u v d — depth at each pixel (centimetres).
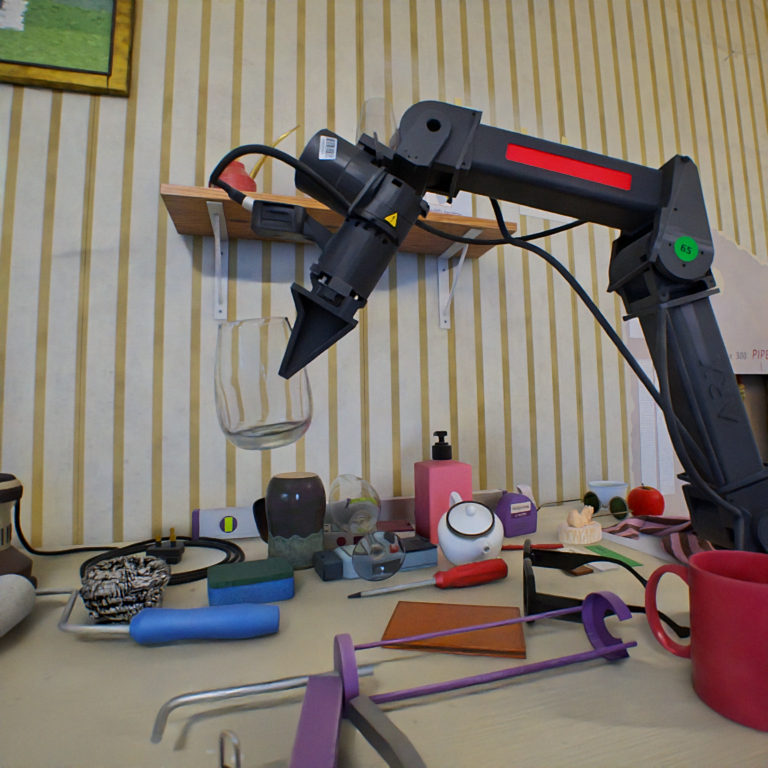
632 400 112.2
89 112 83.6
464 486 75.8
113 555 67.8
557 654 39.1
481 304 102.8
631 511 82.1
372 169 40.2
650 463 112.2
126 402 81.8
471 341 101.4
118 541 79.6
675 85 125.7
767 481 40.0
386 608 49.8
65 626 39.7
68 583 57.3
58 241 80.6
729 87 132.1
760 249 129.6
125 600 43.7
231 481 85.6
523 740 28.7
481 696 33.6
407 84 102.2
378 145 40.5
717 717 29.9
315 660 39.2
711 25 132.4
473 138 40.9
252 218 40.1
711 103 129.2
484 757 27.4
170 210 75.1
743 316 125.5
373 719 27.3
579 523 72.5
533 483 102.9
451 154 40.7
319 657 39.7
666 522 74.9
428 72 104.0
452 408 98.9
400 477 94.6
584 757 27.0
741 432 40.8
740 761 25.9
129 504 80.6
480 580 54.8
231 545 72.4
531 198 44.2
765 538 38.6
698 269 40.0
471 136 40.7
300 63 95.7
